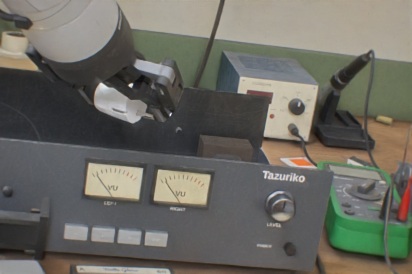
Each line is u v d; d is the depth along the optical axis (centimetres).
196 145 118.2
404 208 102.6
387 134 151.6
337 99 144.5
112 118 115.5
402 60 159.3
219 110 117.1
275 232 93.8
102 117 115.3
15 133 114.5
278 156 132.5
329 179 92.6
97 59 73.9
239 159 110.5
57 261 91.5
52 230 90.4
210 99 116.4
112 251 92.0
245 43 153.4
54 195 89.3
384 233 99.9
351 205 105.2
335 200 106.2
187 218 91.9
